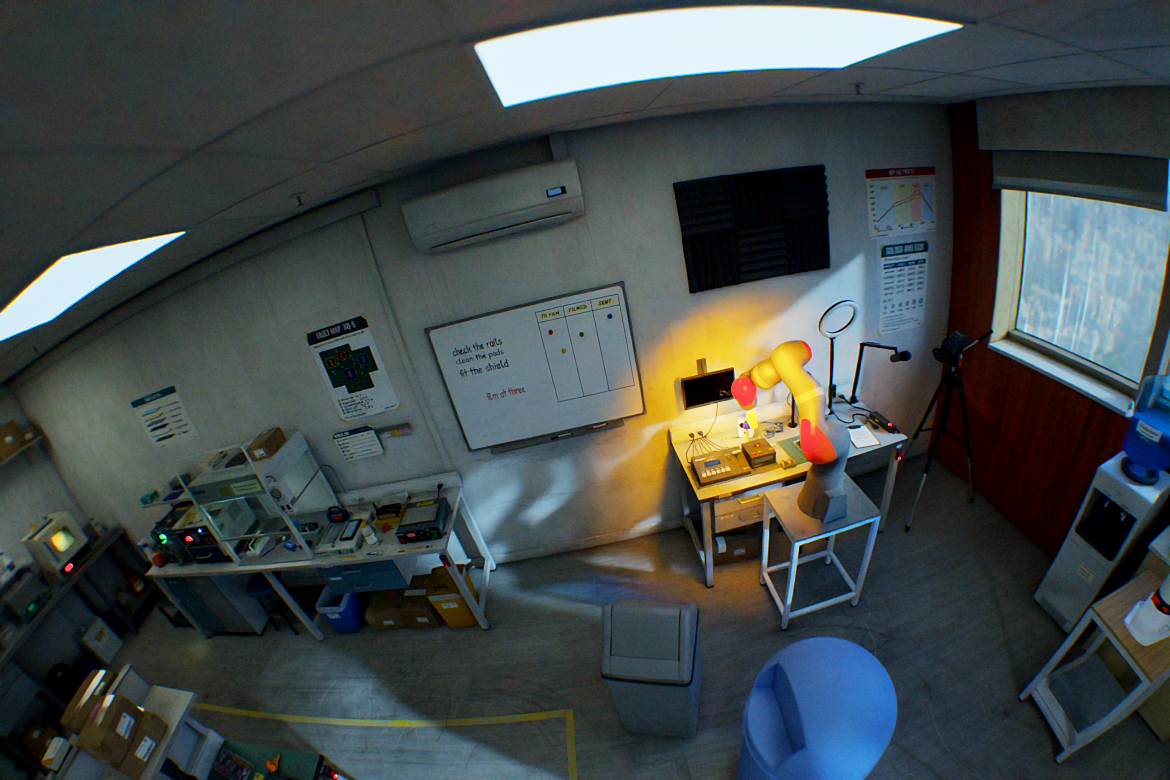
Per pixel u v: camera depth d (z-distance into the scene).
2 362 1.327
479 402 2.472
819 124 1.957
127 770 0.632
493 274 2.202
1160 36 0.322
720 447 2.473
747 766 1.091
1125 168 0.945
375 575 2.245
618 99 1.405
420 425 2.526
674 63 1.003
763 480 2.124
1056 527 1.695
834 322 2.438
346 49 0.516
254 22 0.344
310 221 1.953
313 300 2.167
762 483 2.108
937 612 1.788
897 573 2.106
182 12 0.257
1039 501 1.833
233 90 0.480
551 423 2.559
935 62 0.996
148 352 2.165
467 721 1.912
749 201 2.108
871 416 2.327
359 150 1.167
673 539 2.886
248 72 0.451
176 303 2.067
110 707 0.712
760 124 1.956
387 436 2.511
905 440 2.091
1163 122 0.666
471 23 0.567
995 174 1.720
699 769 1.499
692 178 2.064
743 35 0.805
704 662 2.003
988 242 1.953
